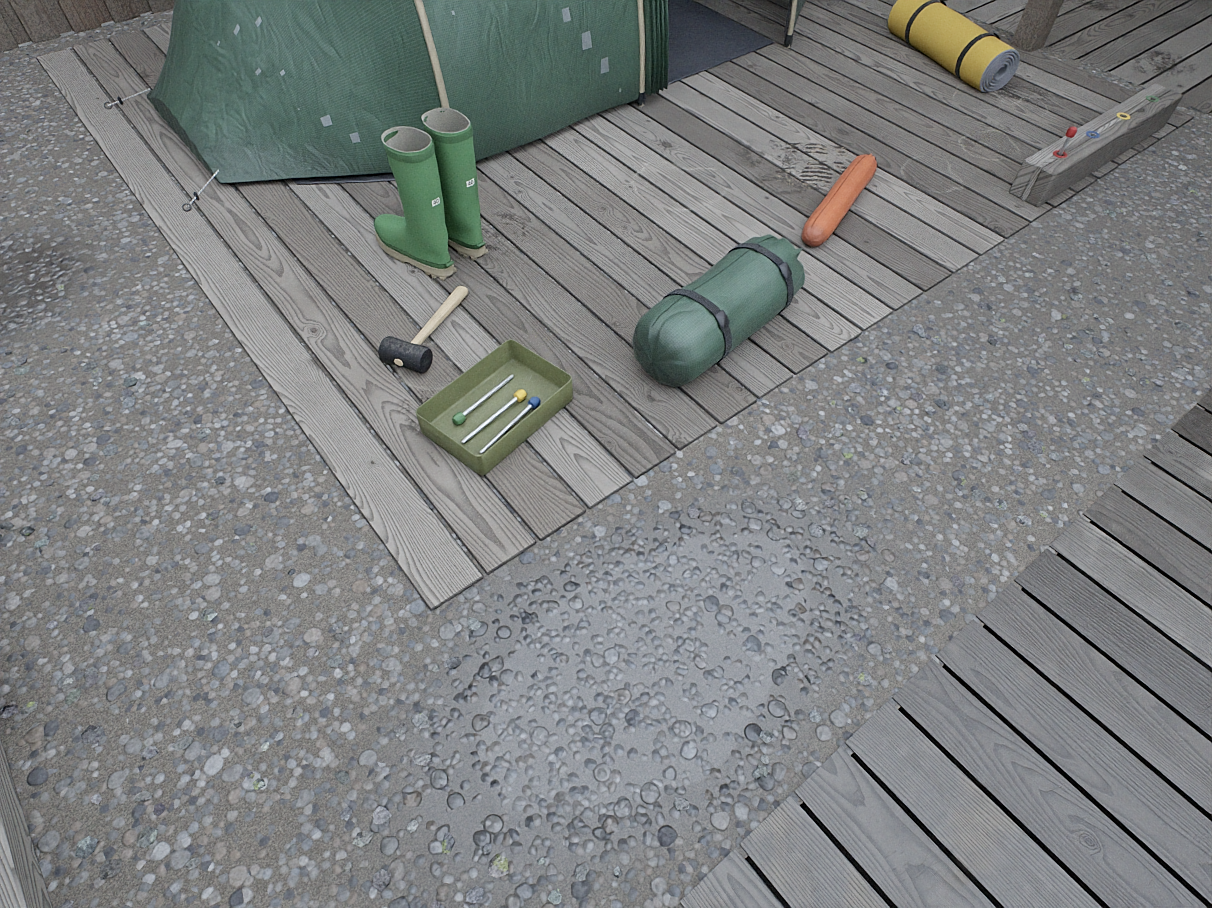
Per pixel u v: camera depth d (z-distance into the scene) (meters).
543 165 2.333
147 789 1.218
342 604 1.422
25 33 2.773
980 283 2.028
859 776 1.244
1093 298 1.998
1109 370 1.834
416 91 2.100
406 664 1.352
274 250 2.057
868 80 2.701
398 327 1.878
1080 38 2.945
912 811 1.212
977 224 2.180
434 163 1.765
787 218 2.183
